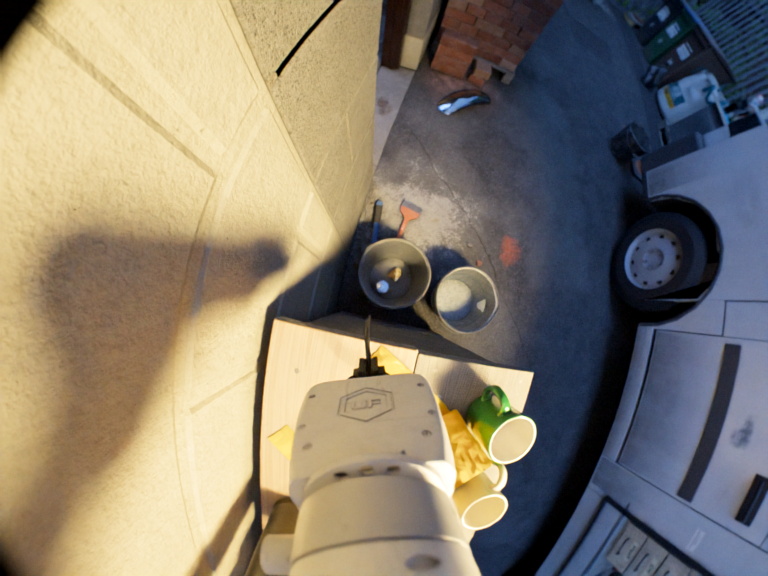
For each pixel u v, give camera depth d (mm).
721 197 642
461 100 1074
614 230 1421
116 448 77
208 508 181
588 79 1396
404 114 1067
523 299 1243
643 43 1729
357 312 1060
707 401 630
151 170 84
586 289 1356
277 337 311
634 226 1216
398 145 1068
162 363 129
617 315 1442
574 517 1053
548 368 1301
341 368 333
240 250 223
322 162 383
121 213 73
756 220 485
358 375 221
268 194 245
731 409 517
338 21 187
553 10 614
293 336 316
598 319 1391
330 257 687
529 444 303
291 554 58
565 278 1311
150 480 103
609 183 1412
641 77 1667
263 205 243
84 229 53
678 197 888
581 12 1454
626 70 1583
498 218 1201
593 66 1426
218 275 193
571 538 992
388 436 118
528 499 1340
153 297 114
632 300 1184
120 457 79
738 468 405
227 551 203
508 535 1329
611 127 1441
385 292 1015
